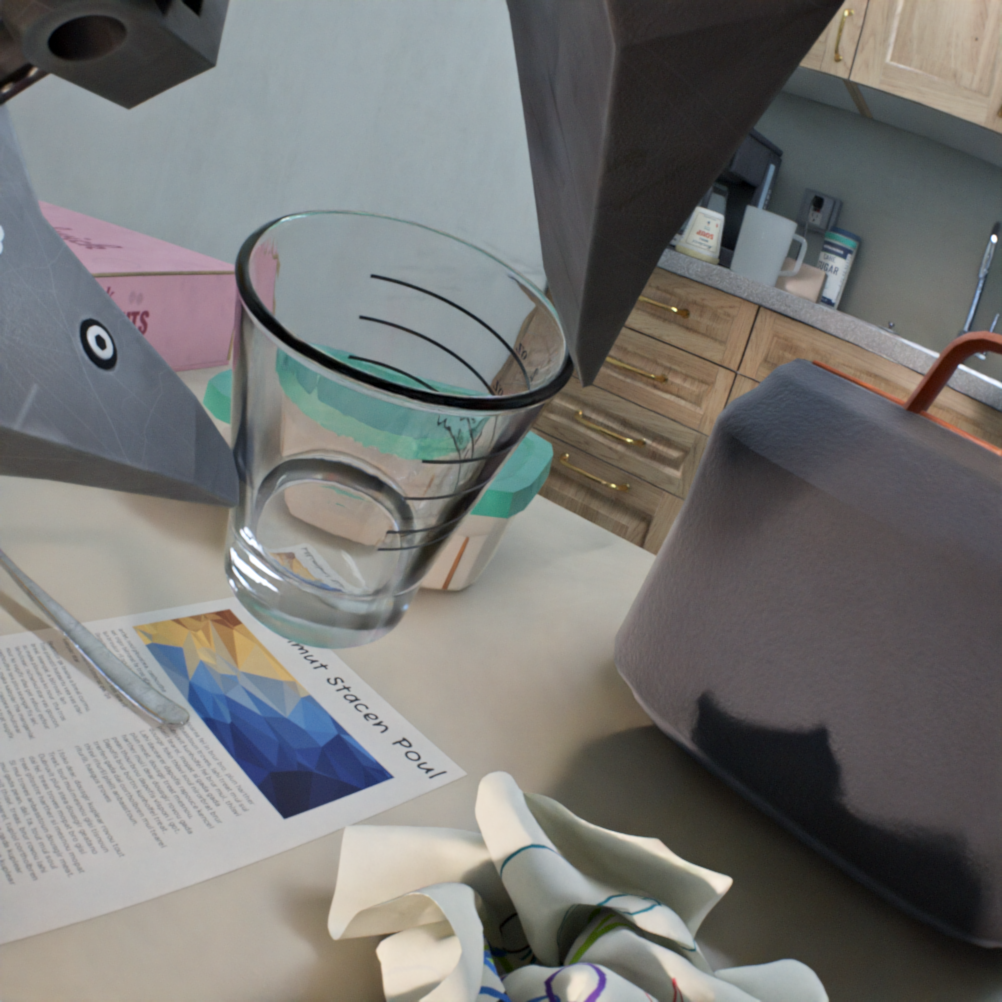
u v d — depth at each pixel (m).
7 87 0.070
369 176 1.224
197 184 0.974
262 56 0.954
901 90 1.515
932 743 0.236
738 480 0.295
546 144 0.097
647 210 0.084
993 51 1.376
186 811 0.217
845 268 1.742
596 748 0.310
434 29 1.177
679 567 0.320
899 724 0.245
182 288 0.548
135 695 0.251
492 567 0.434
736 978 0.180
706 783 0.305
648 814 0.279
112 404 0.107
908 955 0.227
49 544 0.320
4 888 0.164
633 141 0.071
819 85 1.738
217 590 0.334
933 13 1.428
